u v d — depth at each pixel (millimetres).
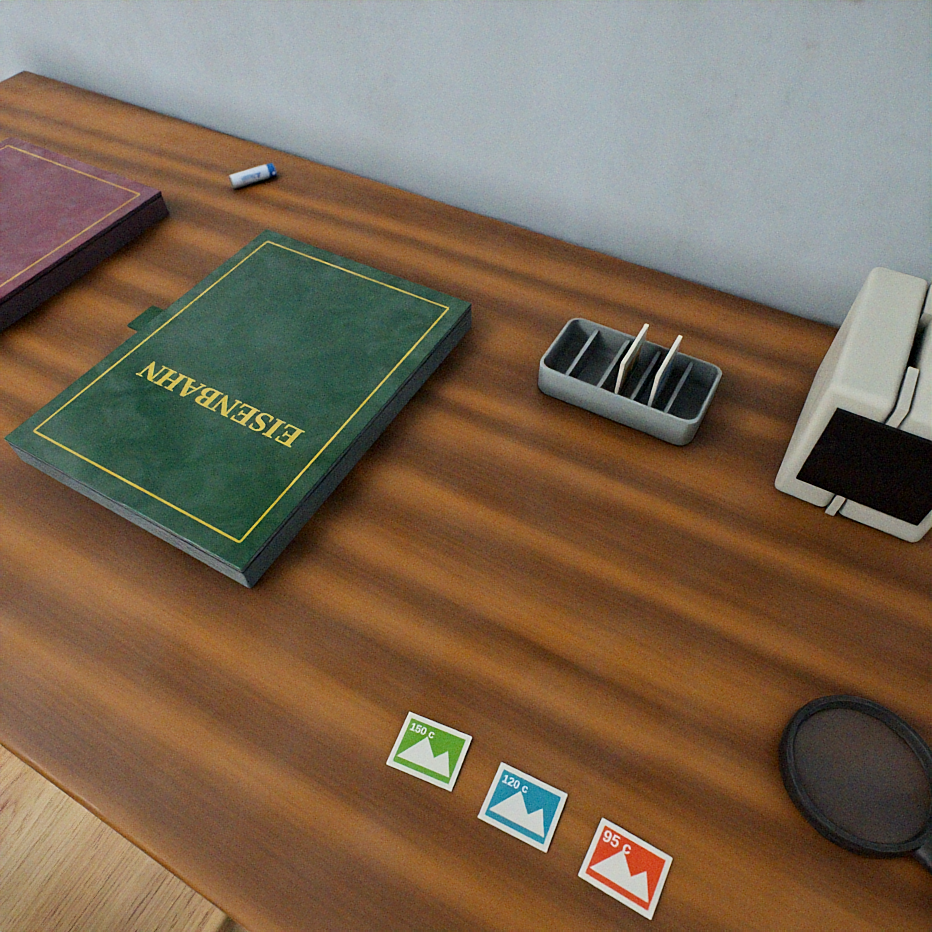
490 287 670
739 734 418
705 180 614
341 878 374
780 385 590
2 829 651
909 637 454
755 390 587
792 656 447
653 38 557
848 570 484
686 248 668
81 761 411
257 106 813
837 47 502
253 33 745
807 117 542
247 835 387
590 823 390
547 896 369
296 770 408
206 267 692
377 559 492
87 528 509
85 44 883
